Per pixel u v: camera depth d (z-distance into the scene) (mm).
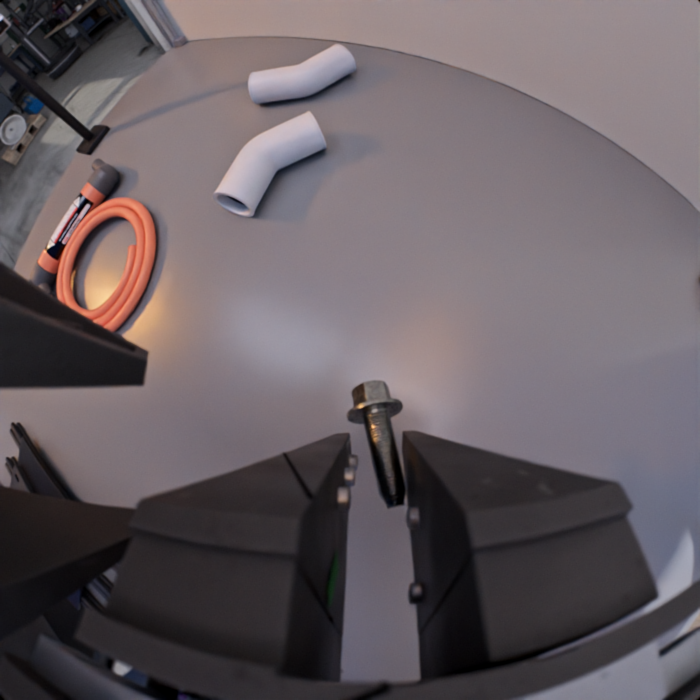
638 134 236
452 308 275
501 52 256
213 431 286
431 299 278
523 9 182
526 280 270
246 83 350
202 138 342
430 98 310
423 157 299
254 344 292
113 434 301
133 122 376
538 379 257
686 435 223
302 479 56
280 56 353
